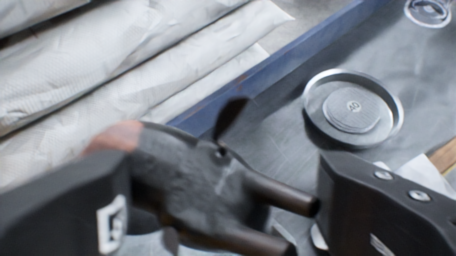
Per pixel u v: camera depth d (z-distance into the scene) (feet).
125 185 0.405
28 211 0.275
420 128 1.924
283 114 1.936
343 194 0.350
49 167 2.060
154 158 0.424
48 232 0.297
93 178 0.338
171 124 1.618
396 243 0.299
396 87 2.088
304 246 1.532
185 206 0.419
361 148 1.808
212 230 0.420
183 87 2.566
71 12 1.825
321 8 7.137
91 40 1.810
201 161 0.435
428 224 0.265
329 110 1.920
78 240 0.333
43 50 1.727
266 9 2.789
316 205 0.400
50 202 0.297
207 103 1.698
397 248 0.298
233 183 0.440
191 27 2.177
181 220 0.412
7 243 0.255
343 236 0.356
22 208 0.278
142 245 1.494
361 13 2.322
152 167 0.420
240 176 0.445
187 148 0.434
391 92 1.966
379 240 0.319
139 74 2.284
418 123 1.943
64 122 2.053
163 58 2.372
